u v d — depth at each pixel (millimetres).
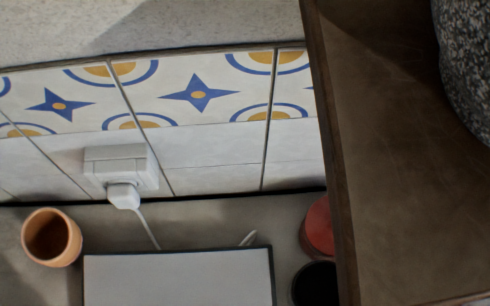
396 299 166
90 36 354
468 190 182
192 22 350
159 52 379
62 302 698
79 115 464
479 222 176
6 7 306
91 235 743
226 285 662
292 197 763
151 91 429
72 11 322
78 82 402
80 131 501
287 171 677
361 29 213
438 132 193
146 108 460
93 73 390
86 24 339
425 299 165
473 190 182
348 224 179
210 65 395
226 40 376
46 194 723
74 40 357
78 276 716
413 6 219
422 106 197
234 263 675
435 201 181
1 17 316
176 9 334
